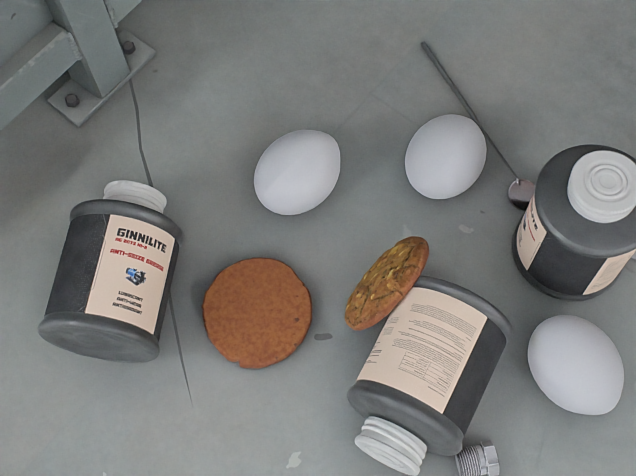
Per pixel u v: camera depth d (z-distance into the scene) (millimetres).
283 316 731
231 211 785
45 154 810
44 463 702
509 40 850
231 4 872
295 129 816
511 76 835
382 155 804
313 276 759
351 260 765
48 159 808
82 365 732
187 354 734
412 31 856
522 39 851
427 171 738
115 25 773
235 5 872
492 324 660
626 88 827
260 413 714
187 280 760
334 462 698
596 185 649
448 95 828
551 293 743
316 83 835
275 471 696
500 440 703
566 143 806
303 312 732
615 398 675
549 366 672
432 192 747
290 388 722
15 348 739
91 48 765
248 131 816
